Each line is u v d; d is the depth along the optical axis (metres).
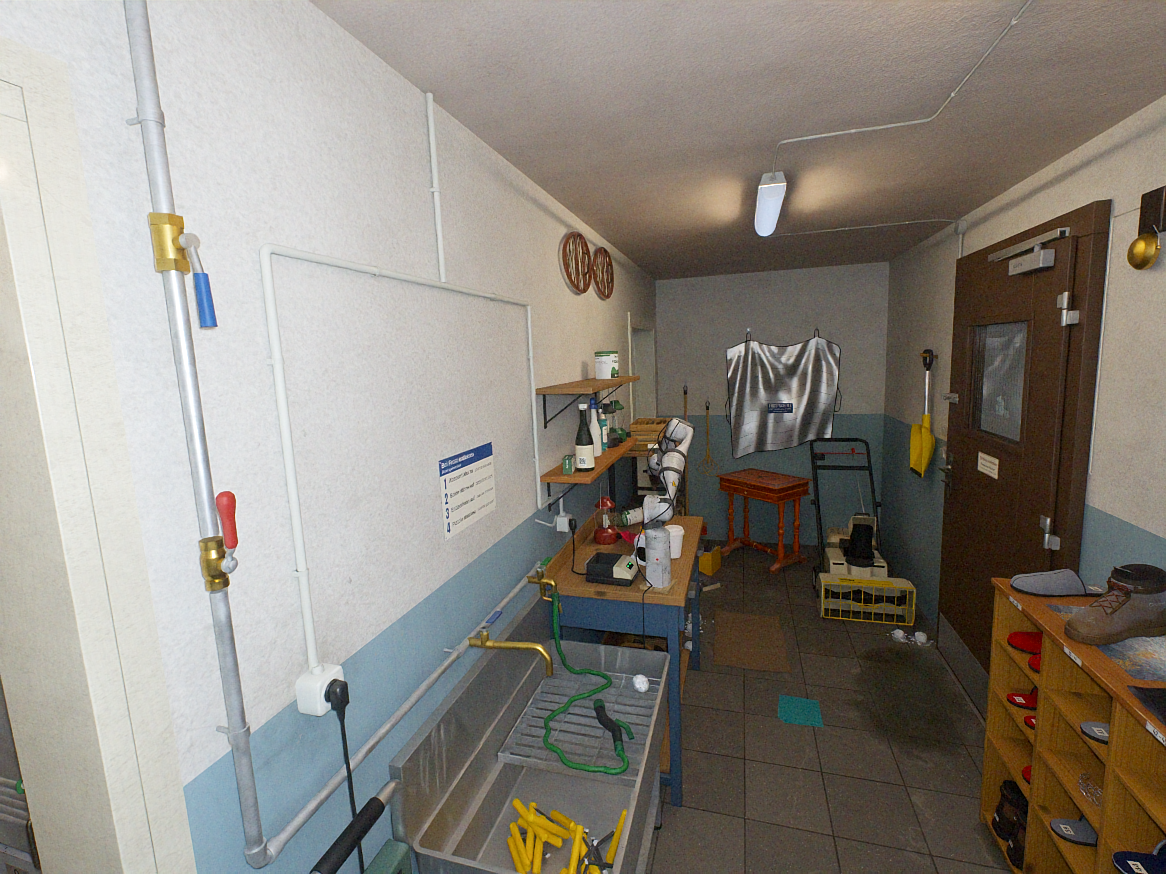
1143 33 1.142
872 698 2.586
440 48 1.093
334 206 0.993
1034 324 1.973
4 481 0.606
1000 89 1.373
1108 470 1.672
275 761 0.866
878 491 4.418
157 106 0.643
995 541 2.279
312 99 0.942
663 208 2.372
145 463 0.678
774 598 3.670
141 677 0.670
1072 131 1.674
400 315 1.185
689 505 4.891
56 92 0.586
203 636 0.750
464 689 1.390
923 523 3.384
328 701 0.915
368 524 1.083
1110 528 1.662
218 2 0.772
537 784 1.631
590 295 2.673
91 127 0.621
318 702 0.896
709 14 1.020
